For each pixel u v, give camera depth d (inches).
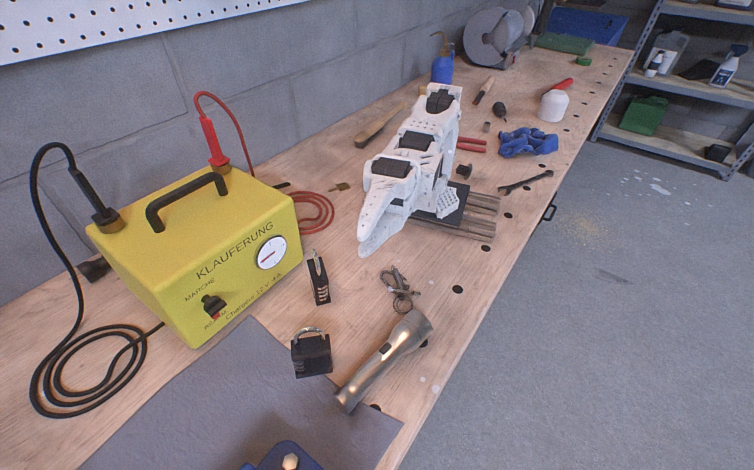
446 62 46.99
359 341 20.24
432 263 24.79
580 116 43.08
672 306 64.27
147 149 24.72
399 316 21.53
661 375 54.62
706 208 85.96
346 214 28.47
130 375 18.26
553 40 63.58
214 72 26.36
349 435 16.63
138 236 17.85
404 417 17.30
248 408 17.40
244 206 19.80
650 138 103.70
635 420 49.69
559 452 46.54
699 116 104.11
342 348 19.90
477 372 54.27
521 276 68.65
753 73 92.93
